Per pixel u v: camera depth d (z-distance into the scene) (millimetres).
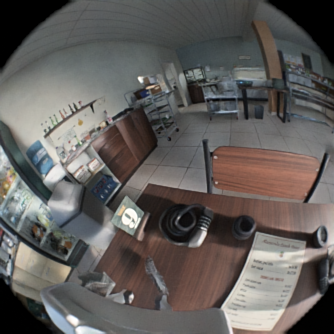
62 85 842
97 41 873
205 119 2613
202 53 2797
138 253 231
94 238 847
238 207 231
